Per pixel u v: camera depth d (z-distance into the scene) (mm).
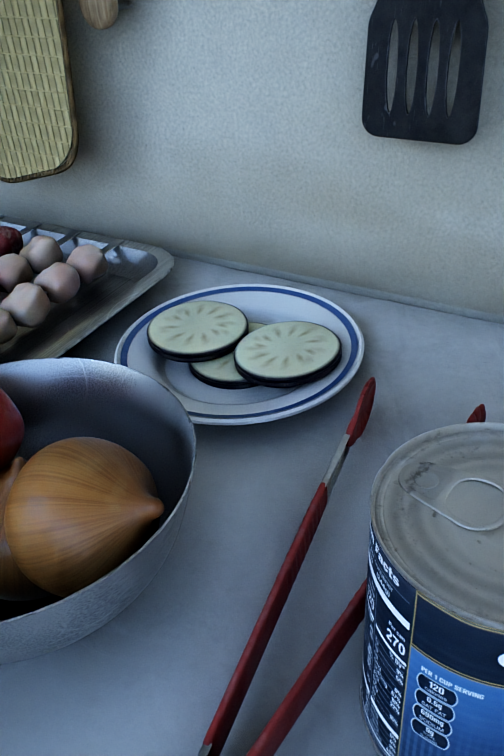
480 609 200
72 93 546
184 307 520
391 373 480
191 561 360
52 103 560
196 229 633
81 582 279
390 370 483
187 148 591
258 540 369
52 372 385
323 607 333
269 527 375
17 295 534
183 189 616
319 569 351
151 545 277
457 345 502
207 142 578
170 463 357
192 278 609
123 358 483
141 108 592
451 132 452
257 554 361
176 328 498
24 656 276
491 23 431
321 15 479
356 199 539
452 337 510
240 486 402
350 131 513
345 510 382
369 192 531
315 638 320
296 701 275
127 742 287
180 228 642
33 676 314
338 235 564
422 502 233
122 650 321
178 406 344
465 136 449
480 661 204
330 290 577
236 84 537
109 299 582
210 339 484
